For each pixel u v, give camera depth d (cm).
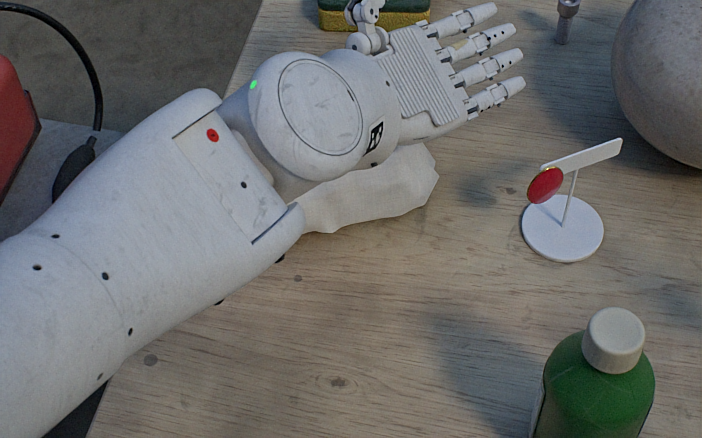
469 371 72.9
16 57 219.0
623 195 82.1
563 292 76.7
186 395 71.9
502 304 76.1
